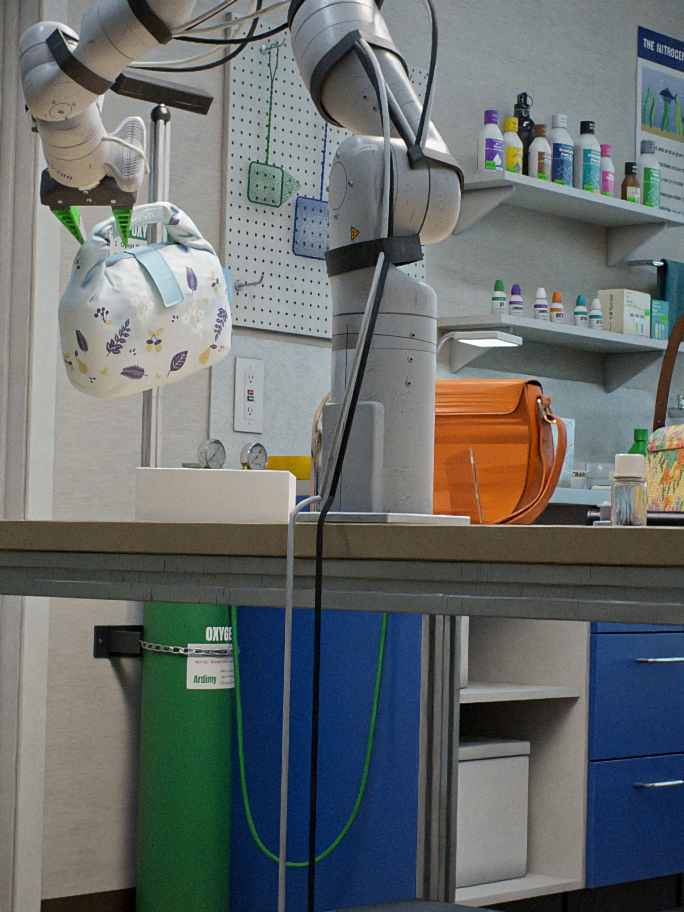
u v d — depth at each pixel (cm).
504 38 529.4
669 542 166.3
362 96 202.8
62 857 419.1
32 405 412.8
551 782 458.3
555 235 544.9
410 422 190.8
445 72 511.7
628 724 462.6
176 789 414.4
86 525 209.4
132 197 256.0
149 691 418.4
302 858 428.4
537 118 539.5
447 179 192.8
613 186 542.5
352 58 203.3
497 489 282.3
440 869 338.2
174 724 415.0
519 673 464.8
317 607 185.8
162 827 414.8
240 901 438.3
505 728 466.5
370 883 417.3
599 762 454.3
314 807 185.1
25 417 413.0
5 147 418.2
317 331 473.7
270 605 194.5
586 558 171.2
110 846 428.6
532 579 175.8
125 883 431.6
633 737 464.0
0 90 419.4
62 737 419.4
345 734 423.0
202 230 449.7
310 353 473.5
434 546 181.3
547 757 459.2
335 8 207.2
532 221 537.5
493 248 525.3
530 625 463.6
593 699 453.8
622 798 460.6
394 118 194.1
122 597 207.1
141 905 417.3
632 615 169.4
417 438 191.2
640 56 574.5
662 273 573.2
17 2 418.8
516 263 532.3
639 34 574.2
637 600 170.3
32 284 414.1
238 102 455.6
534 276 537.9
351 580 189.7
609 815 456.9
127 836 432.1
